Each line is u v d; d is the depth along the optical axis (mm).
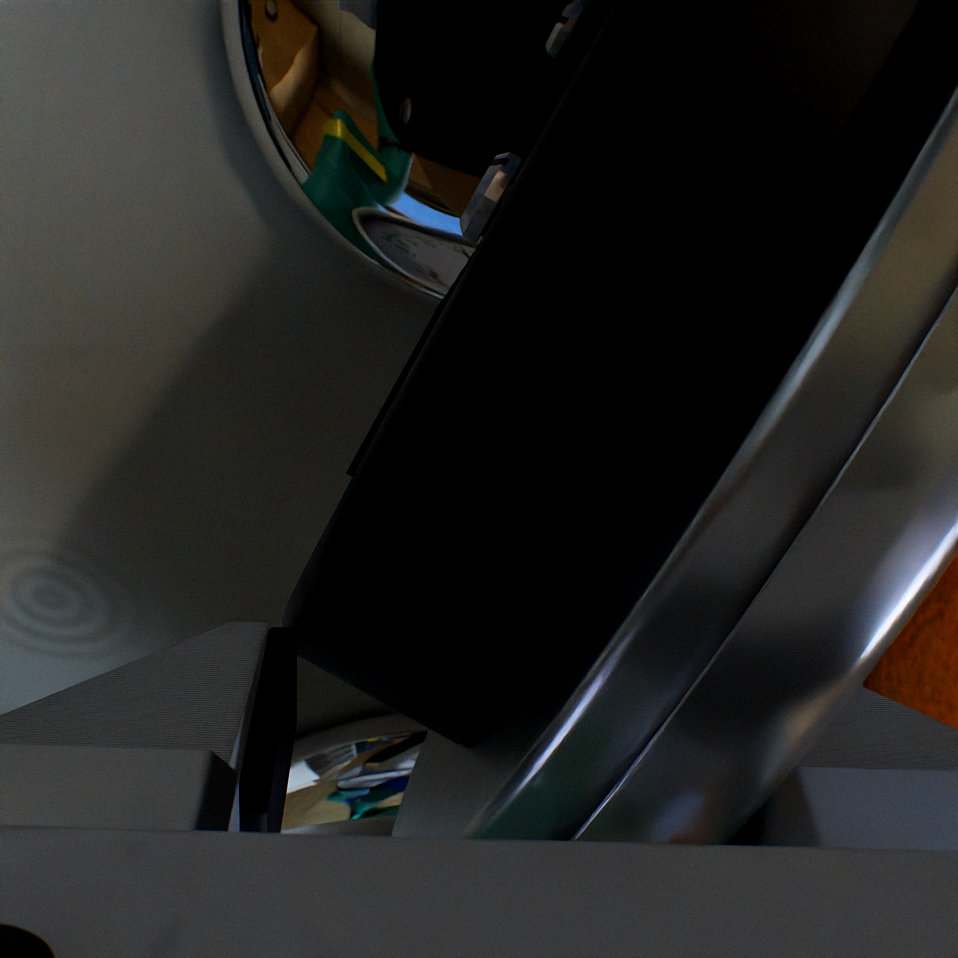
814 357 97
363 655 136
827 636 100
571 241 109
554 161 109
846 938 85
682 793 107
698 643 104
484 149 212
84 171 219
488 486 117
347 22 204
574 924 85
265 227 227
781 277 109
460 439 116
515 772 115
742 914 86
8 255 223
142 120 218
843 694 103
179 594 250
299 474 244
